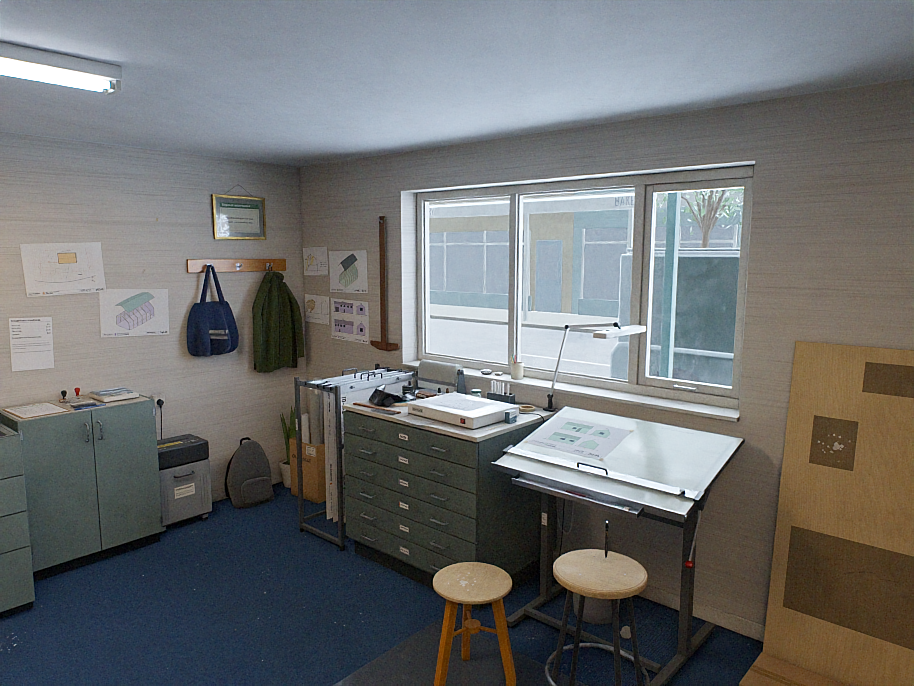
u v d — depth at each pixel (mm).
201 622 3178
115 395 3857
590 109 2995
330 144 3980
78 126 3437
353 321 4744
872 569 2599
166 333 4336
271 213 4838
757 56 2188
